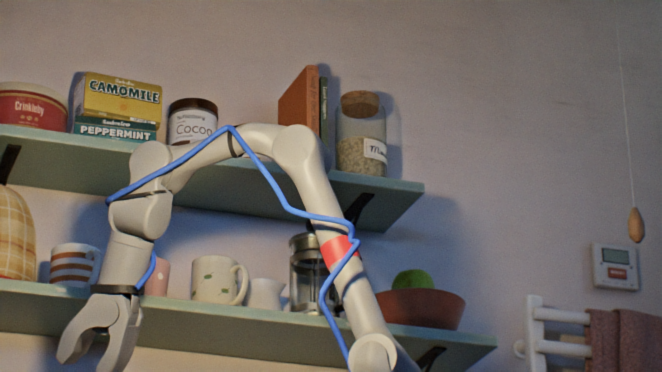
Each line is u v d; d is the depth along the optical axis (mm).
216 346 3025
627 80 3600
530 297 3218
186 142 3083
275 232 3206
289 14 3424
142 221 2524
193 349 3040
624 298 3367
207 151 2546
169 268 2993
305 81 3181
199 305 2882
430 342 2996
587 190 3451
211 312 2883
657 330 3231
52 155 2981
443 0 3549
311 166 2450
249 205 3161
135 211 2532
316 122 3140
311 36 3416
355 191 3102
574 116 3520
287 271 3178
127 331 2522
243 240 3179
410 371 2299
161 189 2546
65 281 2893
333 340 2991
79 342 2537
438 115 3424
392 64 3444
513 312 3281
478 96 3472
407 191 3100
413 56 3467
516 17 3586
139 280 2534
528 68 3538
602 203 3448
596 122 3530
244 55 3352
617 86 3585
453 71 3480
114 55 3267
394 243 3270
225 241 3167
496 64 3519
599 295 3353
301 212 2398
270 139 2529
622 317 3212
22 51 3214
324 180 2449
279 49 3381
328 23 3442
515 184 3407
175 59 3303
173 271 3111
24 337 2976
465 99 3459
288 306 3148
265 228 3203
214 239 3163
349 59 3419
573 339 3294
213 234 3166
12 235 2852
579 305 3330
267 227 3205
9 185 3090
